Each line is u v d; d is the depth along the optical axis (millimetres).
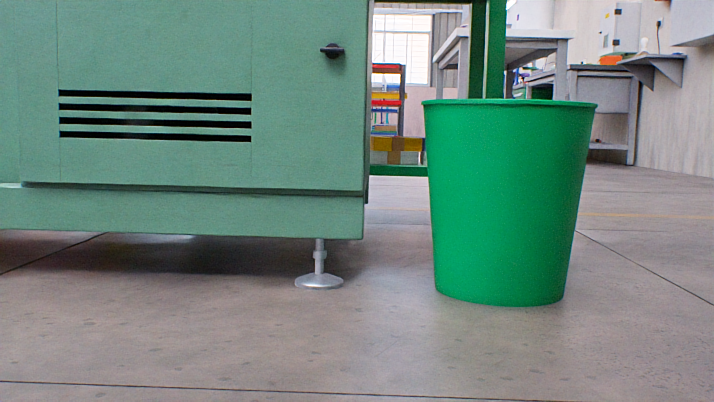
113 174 1179
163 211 1197
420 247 1632
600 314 1077
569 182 1097
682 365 850
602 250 1653
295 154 1165
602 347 913
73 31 1155
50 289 1148
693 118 4734
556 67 3432
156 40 1152
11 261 1362
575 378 797
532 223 1082
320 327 972
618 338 954
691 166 4744
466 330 974
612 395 748
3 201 1205
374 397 727
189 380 761
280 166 1168
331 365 820
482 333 962
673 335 975
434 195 1168
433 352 876
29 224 1208
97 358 824
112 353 843
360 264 1417
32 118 1173
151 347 869
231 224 1196
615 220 2213
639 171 4965
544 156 1061
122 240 1628
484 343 918
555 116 1052
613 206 2621
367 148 1377
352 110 1154
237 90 1156
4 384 737
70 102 1168
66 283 1193
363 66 1145
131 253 1473
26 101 1170
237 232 1197
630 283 1301
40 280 1210
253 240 1672
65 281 1207
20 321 965
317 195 1186
